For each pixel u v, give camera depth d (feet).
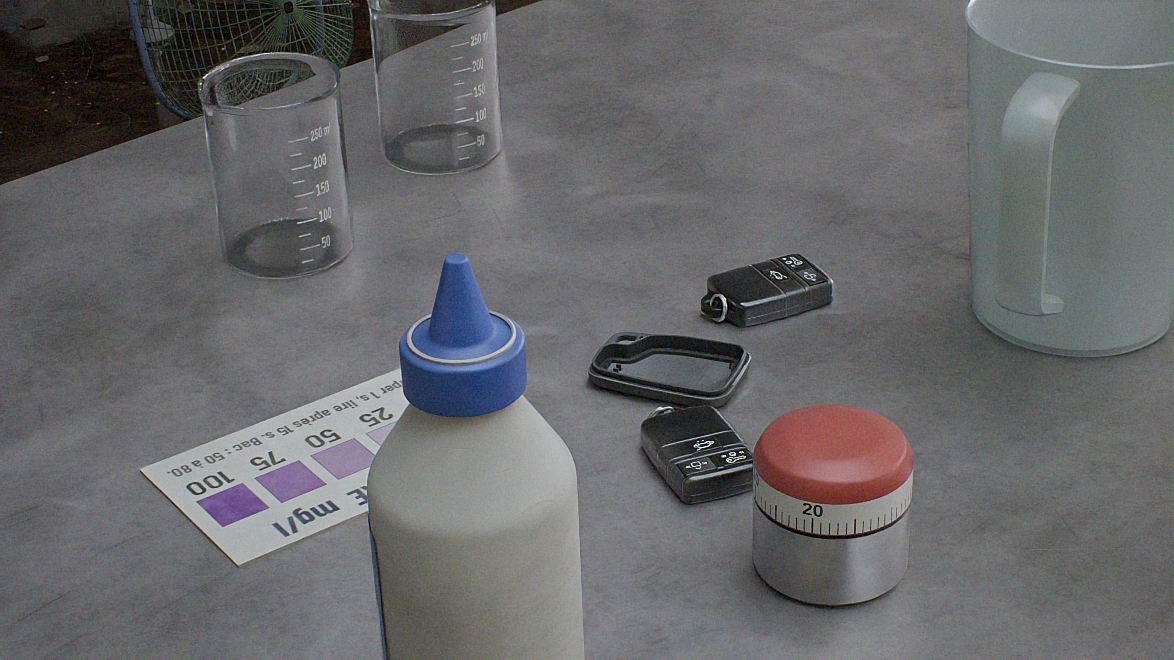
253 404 3.232
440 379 2.149
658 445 3.024
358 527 2.947
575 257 3.601
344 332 3.410
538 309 3.453
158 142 4.055
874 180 3.813
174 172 3.939
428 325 2.209
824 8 4.521
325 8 12.640
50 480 3.072
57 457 3.124
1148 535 2.868
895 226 3.659
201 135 4.075
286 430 3.157
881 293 3.460
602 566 2.850
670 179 3.844
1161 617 2.716
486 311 2.176
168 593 2.831
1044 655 2.659
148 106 11.499
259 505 2.992
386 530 2.230
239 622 2.772
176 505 3.000
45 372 3.334
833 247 3.601
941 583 2.793
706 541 2.891
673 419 3.076
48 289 3.567
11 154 11.034
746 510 2.950
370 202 3.805
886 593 2.779
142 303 3.515
